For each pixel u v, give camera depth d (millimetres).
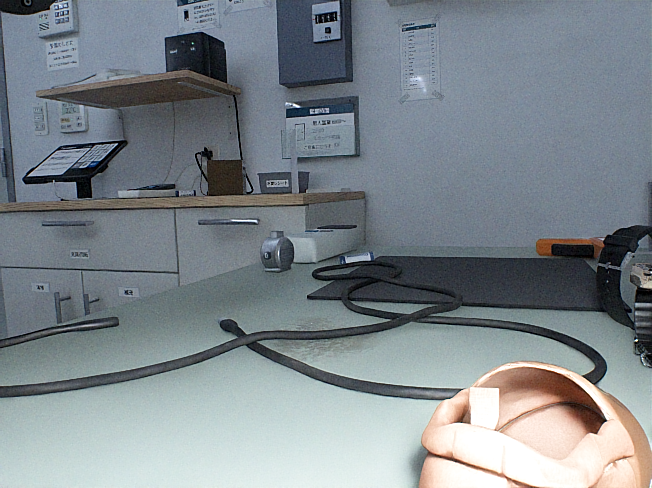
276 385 290
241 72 1605
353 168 1519
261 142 1609
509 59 1342
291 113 1558
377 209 1509
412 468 199
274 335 356
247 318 446
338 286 559
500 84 1357
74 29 1777
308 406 260
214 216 1150
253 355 344
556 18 1293
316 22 1423
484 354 332
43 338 399
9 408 265
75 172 1345
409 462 204
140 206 1200
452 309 432
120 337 397
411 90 1435
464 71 1383
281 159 1593
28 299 1377
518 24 1324
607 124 1282
